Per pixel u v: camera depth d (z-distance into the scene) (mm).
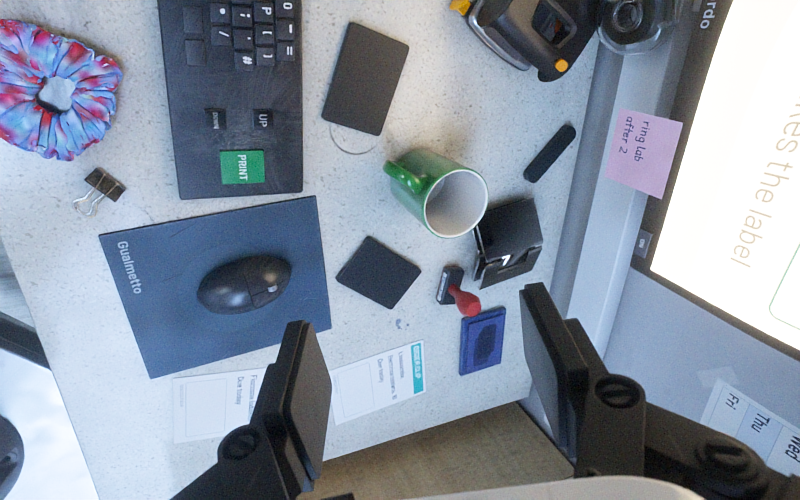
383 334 665
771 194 359
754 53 357
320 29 468
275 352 608
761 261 373
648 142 450
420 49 514
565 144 633
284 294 574
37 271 461
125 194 463
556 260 749
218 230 510
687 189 421
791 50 339
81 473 630
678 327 566
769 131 355
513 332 768
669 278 452
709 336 530
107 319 508
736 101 372
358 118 513
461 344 725
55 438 595
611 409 103
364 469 763
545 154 627
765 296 374
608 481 83
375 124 523
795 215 348
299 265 565
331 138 518
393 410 738
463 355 733
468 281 684
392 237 603
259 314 573
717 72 382
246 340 581
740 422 513
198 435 616
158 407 577
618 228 590
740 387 507
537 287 142
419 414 765
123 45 412
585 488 82
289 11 435
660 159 441
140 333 526
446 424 849
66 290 479
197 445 623
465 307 606
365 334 653
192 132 451
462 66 541
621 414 102
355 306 626
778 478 94
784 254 358
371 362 677
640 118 454
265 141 480
